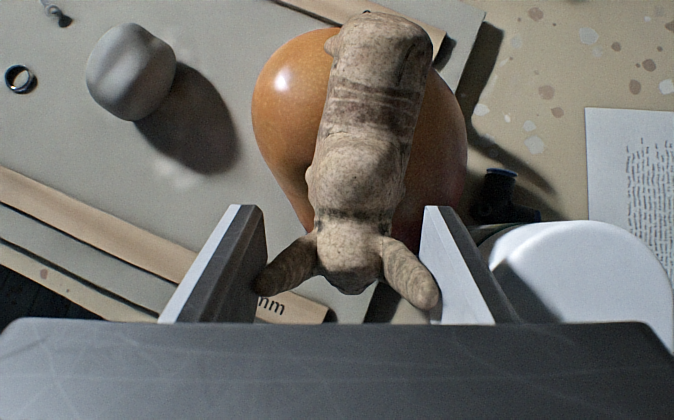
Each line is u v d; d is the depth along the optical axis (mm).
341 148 121
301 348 52
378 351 52
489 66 316
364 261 120
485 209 292
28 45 309
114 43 256
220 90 304
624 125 311
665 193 307
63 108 305
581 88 314
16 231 299
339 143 124
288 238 297
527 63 316
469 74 316
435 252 105
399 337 54
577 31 318
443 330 55
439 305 100
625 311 120
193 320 71
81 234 293
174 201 299
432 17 306
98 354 50
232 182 300
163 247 291
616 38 317
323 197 124
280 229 297
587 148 310
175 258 291
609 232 121
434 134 190
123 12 310
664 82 314
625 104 313
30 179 296
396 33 122
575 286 120
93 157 302
